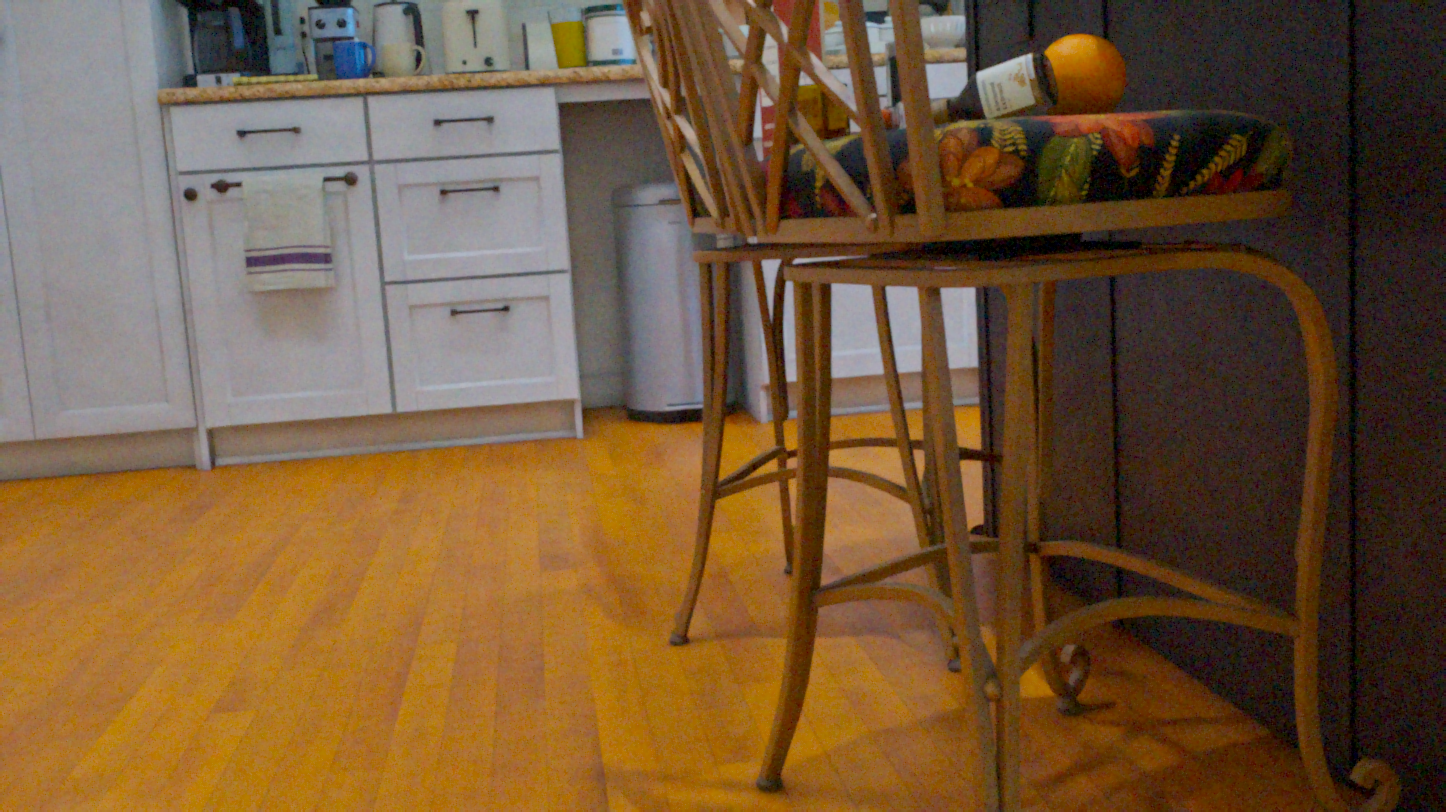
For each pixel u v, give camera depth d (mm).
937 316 1083
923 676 1699
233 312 3471
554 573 2297
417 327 3532
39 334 3442
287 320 3489
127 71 3397
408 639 1983
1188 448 1600
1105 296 1785
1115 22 1702
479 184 3507
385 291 3524
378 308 3506
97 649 2031
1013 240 1165
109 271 3450
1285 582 1410
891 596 1270
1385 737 1259
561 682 1761
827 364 1335
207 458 3520
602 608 2077
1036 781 1381
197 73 3495
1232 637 1531
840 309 3664
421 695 1745
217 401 3485
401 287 3507
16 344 3438
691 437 3556
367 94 3458
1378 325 1220
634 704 1666
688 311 3785
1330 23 1247
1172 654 1685
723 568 2261
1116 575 1823
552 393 3588
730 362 3903
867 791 1382
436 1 4028
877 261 1270
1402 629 1221
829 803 1360
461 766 1511
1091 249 1172
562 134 4106
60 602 2311
